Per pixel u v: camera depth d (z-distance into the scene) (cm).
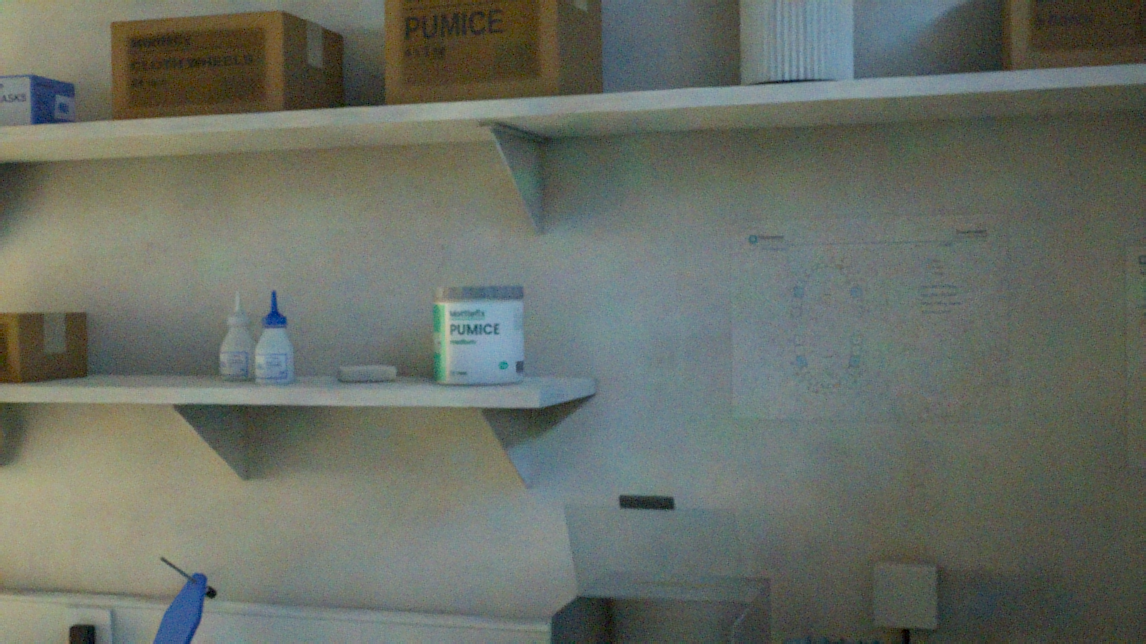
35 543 227.7
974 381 184.5
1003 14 175.2
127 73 194.6
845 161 188.9
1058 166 181.1
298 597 214.1
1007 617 184.1
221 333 217.0
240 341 202.7
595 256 199.3
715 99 167.6
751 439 193.4
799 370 191.1
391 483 209.2
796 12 171.0
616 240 198.4
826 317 189.9
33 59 225.9
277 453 214.6
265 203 214.4
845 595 190.1
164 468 220.5
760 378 192.7
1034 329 182.4
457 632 202.0
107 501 223.6
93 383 200.9
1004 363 183.4
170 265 219.4
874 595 184.6
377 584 210.2
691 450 195.9
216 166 216.7
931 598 182.4
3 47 227.5
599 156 198.9
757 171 192.4
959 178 184.7
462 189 205.0
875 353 188.1
